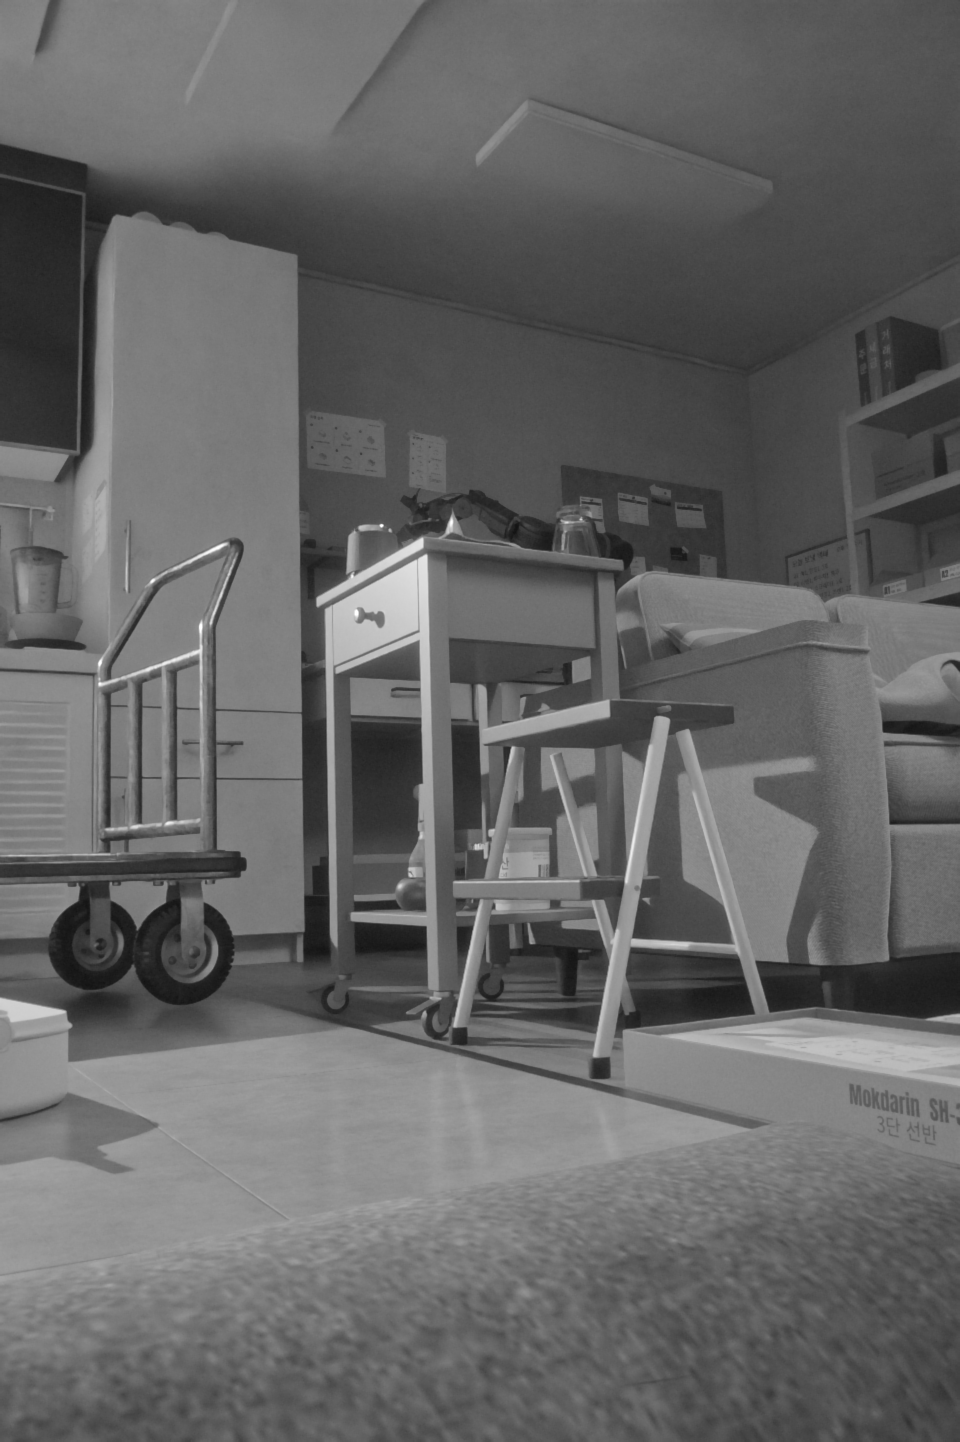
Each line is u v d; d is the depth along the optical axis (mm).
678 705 1523
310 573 4066
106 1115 1240
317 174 3613
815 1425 330
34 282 3388
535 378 4635
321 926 3926
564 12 2941
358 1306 331
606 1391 322
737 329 4773
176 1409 283
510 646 1931
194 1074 1486
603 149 3445
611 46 3073
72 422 3395
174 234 3395
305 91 3141
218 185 3652
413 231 3962
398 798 4132
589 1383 322
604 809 1944
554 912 1872
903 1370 356
